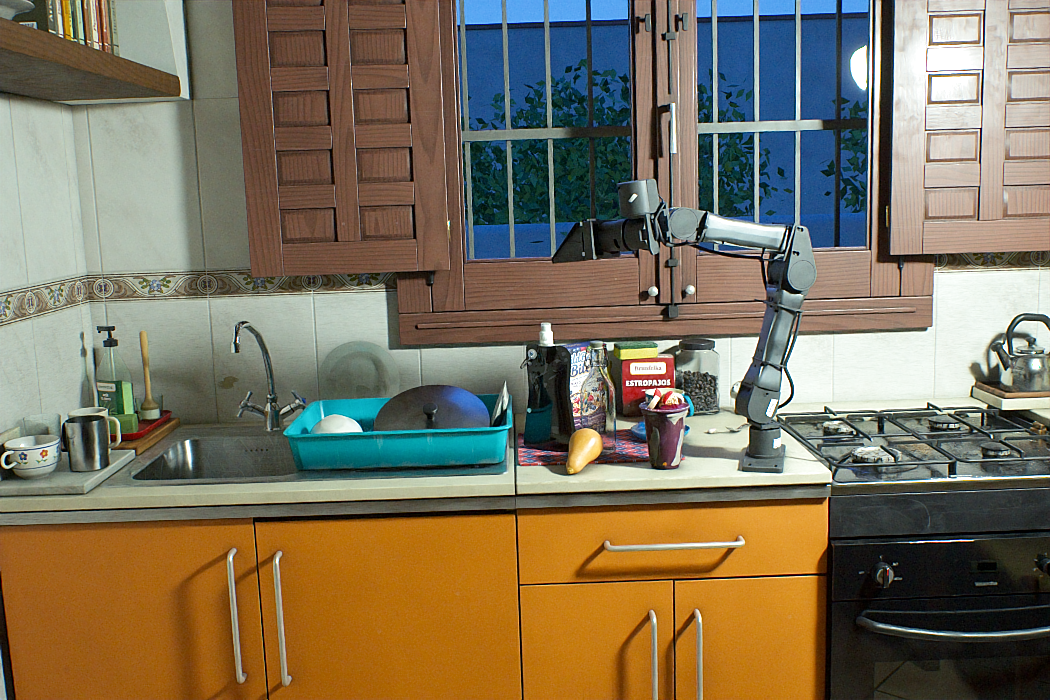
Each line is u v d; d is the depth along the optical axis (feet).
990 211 7.922
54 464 6.667
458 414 7.096
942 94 7.817
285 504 6.454
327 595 6.585
